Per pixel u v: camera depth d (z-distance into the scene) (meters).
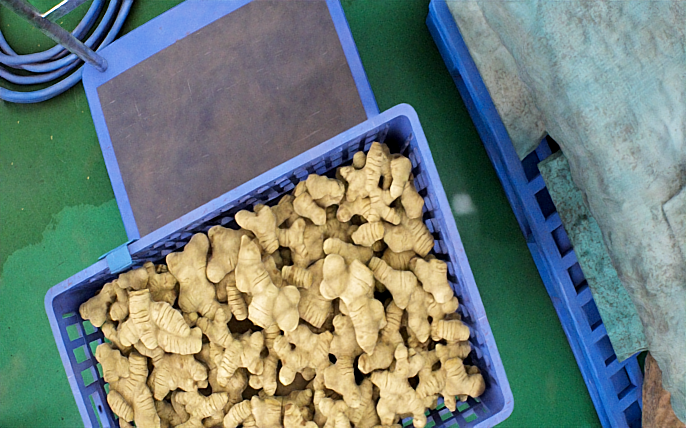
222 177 1.286
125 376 0.861
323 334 0.882
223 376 0.860
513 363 1.462
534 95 1.036
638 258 0.944
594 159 0.946
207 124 1.290
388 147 1.042
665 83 0.893
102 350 0.872
